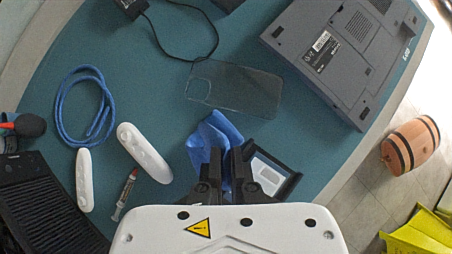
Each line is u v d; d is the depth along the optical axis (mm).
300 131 375
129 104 381
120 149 380
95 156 381
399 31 362
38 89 387
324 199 374
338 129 374
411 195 1199
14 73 341
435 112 1203
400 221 1197
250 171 154
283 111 376
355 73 345
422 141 927
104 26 385
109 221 379
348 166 375
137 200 378
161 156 379
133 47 383
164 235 82
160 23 383
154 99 380
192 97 379
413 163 954
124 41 383
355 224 1206
